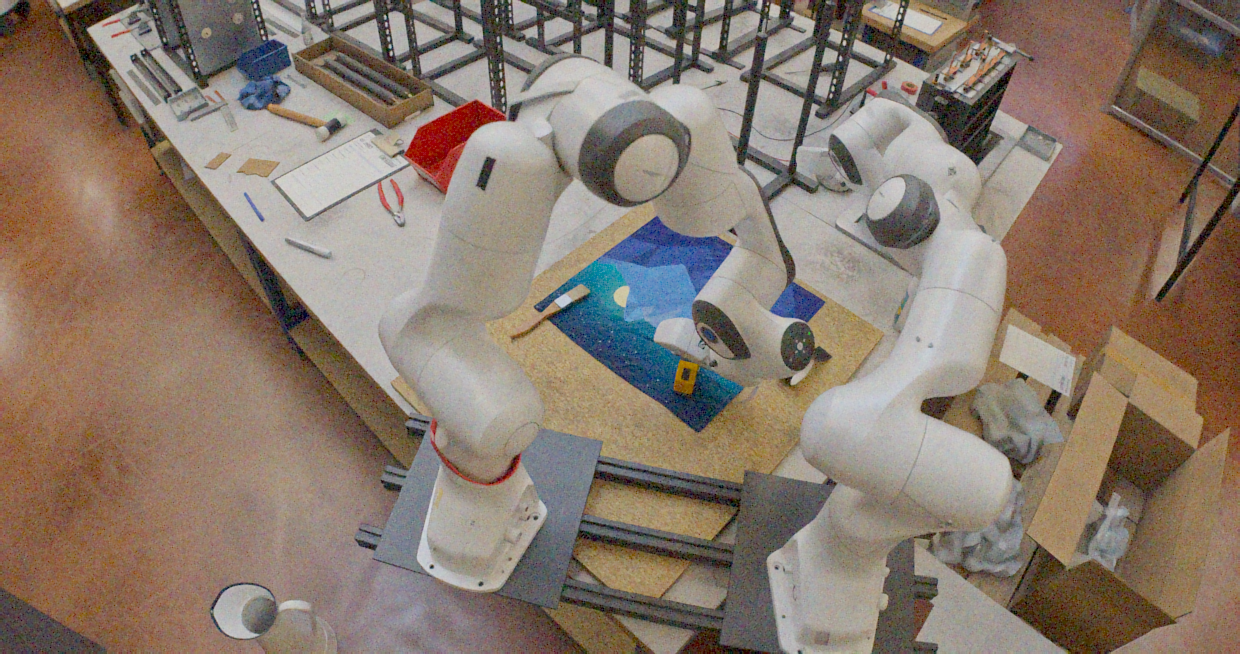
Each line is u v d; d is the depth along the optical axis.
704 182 0.729
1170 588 1.375
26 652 1.117
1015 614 1.695
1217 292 2.822
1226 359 2.525
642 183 0.613
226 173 1.648
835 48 2.198
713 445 1.174
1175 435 1.730
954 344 0.721
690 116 0.685
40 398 2.115
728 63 2.072
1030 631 1.518
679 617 0.948
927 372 0.716
